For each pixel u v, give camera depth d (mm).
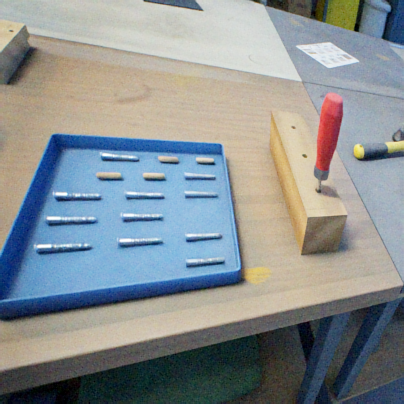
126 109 544
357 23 4825
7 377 269
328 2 4081
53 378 294
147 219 404
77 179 410
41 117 467
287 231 474
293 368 986
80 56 607
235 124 624
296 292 406
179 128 557
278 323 398
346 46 1276
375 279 466
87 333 299
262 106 710
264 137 627
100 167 436
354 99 919
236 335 375
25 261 322
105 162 445
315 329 1102
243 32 992
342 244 494
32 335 284
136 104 563
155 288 335
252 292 385
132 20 788
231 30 969
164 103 593
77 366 296
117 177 427
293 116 572
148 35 761
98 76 582
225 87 713
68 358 284
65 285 319
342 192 588
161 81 642
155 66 674
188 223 420
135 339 309
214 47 841
